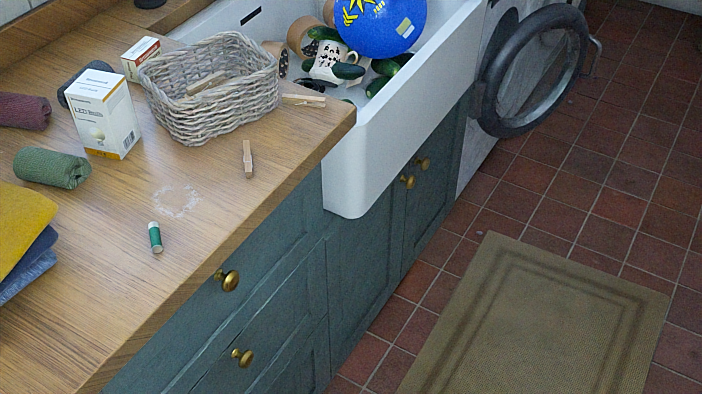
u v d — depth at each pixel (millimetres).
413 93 1356
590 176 2385
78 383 794
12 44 1243
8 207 904
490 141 2404
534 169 2412
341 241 1414
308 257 1296
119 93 1028
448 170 1961
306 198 1194
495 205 2285
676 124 2593
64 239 954
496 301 1992
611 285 2034
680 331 1927
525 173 2397
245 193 1019
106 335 841
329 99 1184
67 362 814
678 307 1986
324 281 1413
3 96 1122
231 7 1515
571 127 2579
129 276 907
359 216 1368
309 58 1712
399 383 1813
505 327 1929
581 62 2126
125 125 1061
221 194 1017
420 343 1901
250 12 1581
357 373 1834
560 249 2146
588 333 1914
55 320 857
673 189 2338
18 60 1266
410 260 1930
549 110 2189
